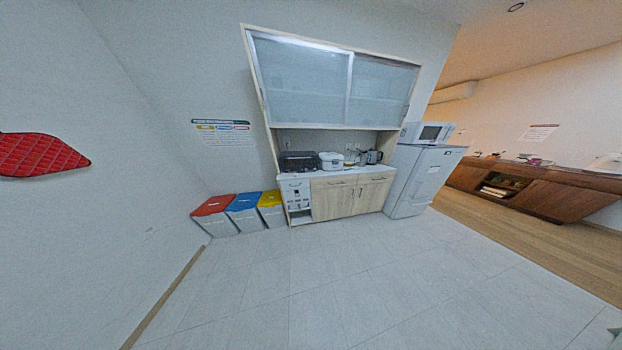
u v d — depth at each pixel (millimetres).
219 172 1172
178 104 848
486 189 1977
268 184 1386
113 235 585
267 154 1198
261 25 755
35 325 398
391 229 1323
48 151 442
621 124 1216
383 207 1555
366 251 1074
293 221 1330
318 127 896
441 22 985
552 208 1409
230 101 911
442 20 980
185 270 888
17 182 402
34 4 473
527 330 651
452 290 814
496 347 598
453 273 913
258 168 1252
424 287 828
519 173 1587
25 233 403
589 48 1292
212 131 981
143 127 764
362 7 825
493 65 1633
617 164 1147
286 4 736
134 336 602
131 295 615
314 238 1199
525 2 835
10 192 390
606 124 1274
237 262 972
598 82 1282
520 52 1368
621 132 1221
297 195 1049
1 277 363
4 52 410
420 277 885
